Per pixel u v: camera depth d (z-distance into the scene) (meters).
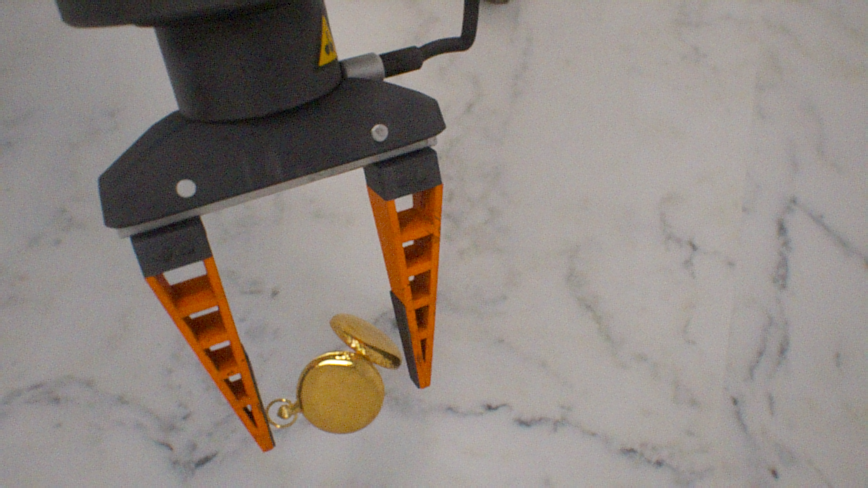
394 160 0.276
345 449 0.425
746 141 0.526
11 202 0.434
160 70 0.471
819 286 0.506
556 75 0.517
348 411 0.302
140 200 0.238
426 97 0.269
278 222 0.456
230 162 0.245
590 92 0.517
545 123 0.505
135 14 0.199
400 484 0.424
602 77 0.522
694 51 0.541
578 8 0.535
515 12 0.526
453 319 0.456
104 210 0.238
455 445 0.435
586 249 0.483
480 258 0.470
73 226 0.436
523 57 0.516
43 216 0.434
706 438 0.461
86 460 0.402
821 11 0.573
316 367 0.298
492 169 0.489
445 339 0.452
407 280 0.291
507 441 0.441
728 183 0.514
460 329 0.455
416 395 0.440
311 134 0.253
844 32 0.571
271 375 0.430
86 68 0.464
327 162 0.258
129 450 0.407
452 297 0.460
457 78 0.504
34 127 0.448
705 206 0.506
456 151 0.488
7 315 0.416
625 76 0.525
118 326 0.424
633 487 0.445
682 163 0.513
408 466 0.428
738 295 0.494
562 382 0.456
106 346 0.420
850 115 0.550
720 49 0.545
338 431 0.305
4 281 0.421
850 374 0.491
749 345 0.485
